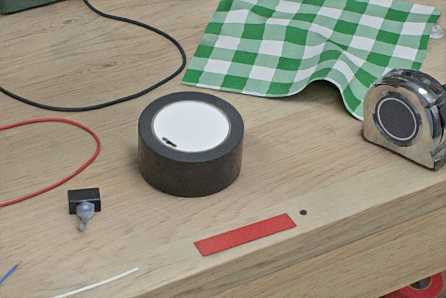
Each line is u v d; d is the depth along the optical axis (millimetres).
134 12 1363
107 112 1213
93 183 1125
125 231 1074
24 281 1022
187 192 1107
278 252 1075
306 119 1210
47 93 1237
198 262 1044
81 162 1150
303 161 1157
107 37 1322
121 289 1017
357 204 1108
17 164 1146
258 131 1193
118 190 1118
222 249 1055
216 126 1120
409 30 1337
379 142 1172
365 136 1181
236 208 1101
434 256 1201
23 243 1059
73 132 1186
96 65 1279
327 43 1290
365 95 1158
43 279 1024
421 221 1160
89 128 1187
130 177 1133
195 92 1151
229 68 1274
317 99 1237
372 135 1174
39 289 1015
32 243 1059
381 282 1180
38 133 1184
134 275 1030
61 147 1167
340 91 1203
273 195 1116
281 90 1241
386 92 1137
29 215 1088
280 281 1101
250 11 1350
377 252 1151
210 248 1055
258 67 1276
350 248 1127
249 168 1147
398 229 1148
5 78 1257
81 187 1121
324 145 1177
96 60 1286
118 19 1347
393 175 1142
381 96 1143
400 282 1196
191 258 1048
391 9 1375
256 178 1135
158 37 1323
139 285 1021
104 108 1218
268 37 1316
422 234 1172
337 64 1236
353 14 1364
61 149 1165
